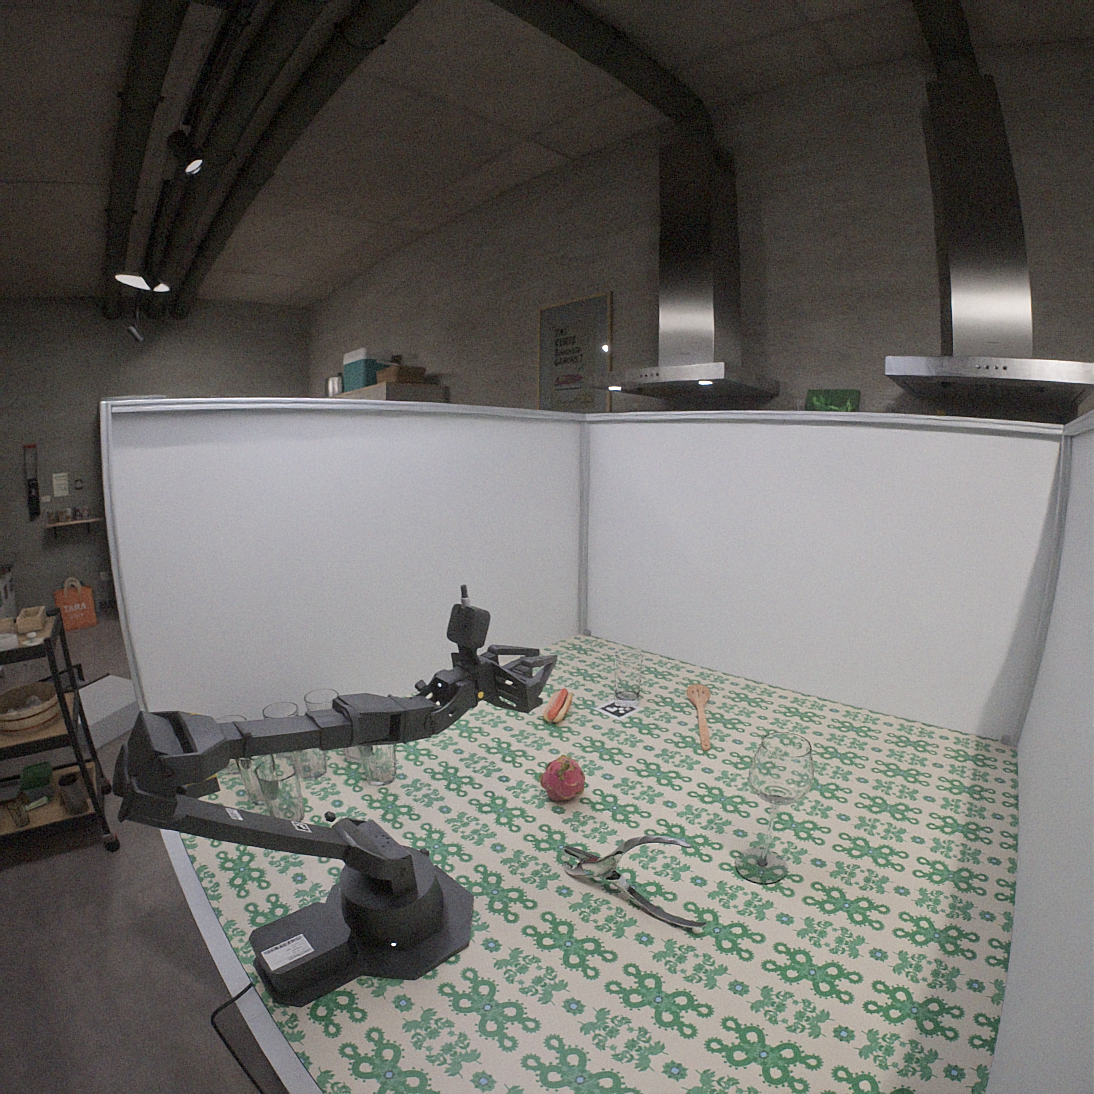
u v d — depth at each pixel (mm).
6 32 687
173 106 1515
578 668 1485
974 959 460
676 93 1679
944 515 1023
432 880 588
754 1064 392
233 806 785
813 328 1868
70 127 1362
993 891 564
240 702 965
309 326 5263
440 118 2056
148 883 1288
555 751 1056
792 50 1450
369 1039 416
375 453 1142
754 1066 390
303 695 1075
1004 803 757
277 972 436
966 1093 291
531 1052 422
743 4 1243
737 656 1416
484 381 3259
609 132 2227
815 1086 352
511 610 1525
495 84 1814
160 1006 871
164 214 2350
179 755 359
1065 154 1064
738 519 1365
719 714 1208
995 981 417
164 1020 835
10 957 792
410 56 1565
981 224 1194
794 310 1907
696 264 1913
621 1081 387
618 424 1574
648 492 1538
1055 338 1269
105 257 2853
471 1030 445
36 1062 549
